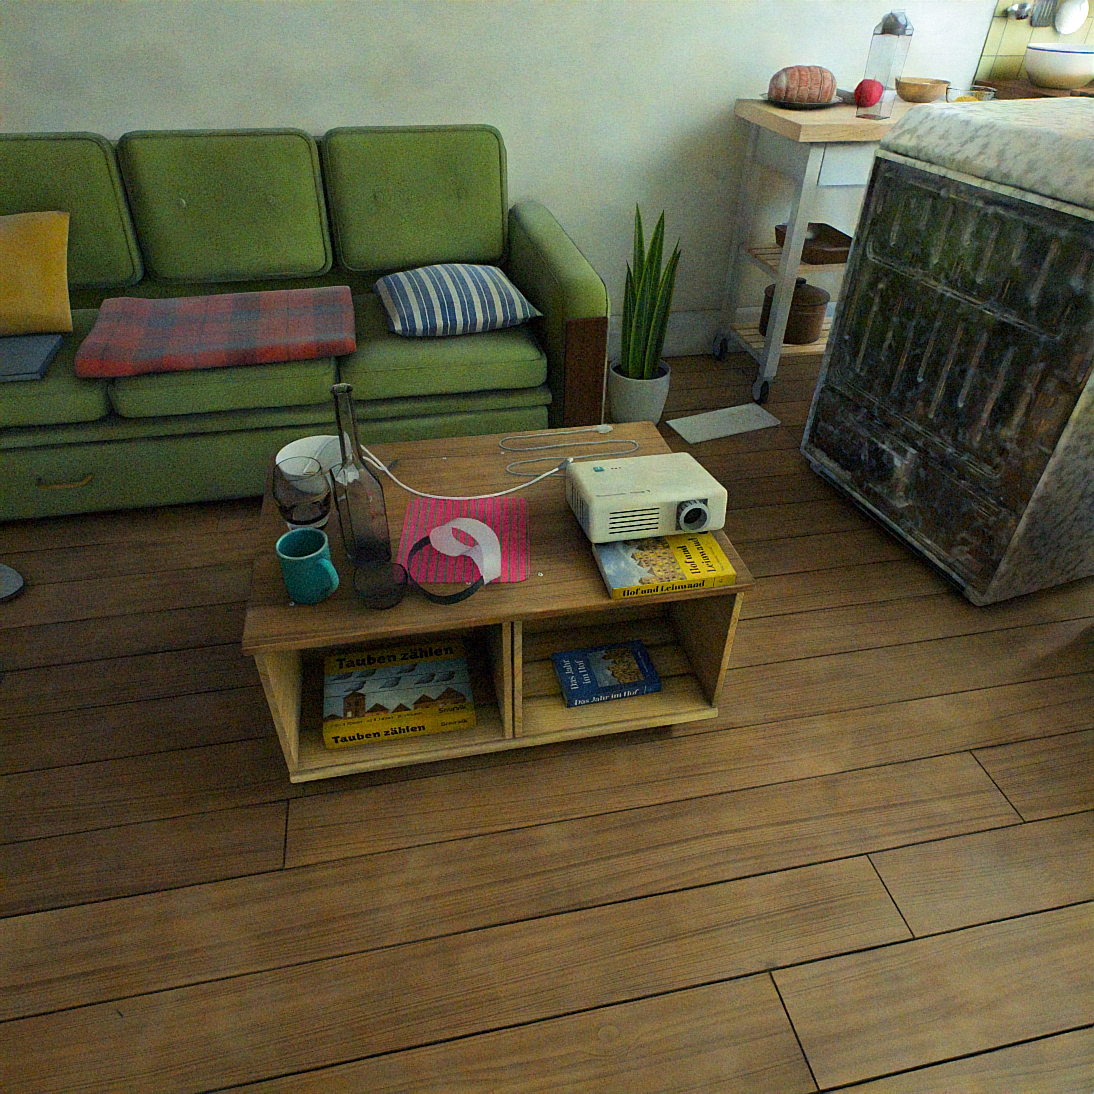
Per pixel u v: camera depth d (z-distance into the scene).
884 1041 1.115
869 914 1.263
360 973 1.178
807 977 1.184
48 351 1.859
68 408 1.806
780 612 1.842
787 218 2.785
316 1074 1.072
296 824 1.377
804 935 1.234
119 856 1.323
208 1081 1.063
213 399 1.862
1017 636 1.788
